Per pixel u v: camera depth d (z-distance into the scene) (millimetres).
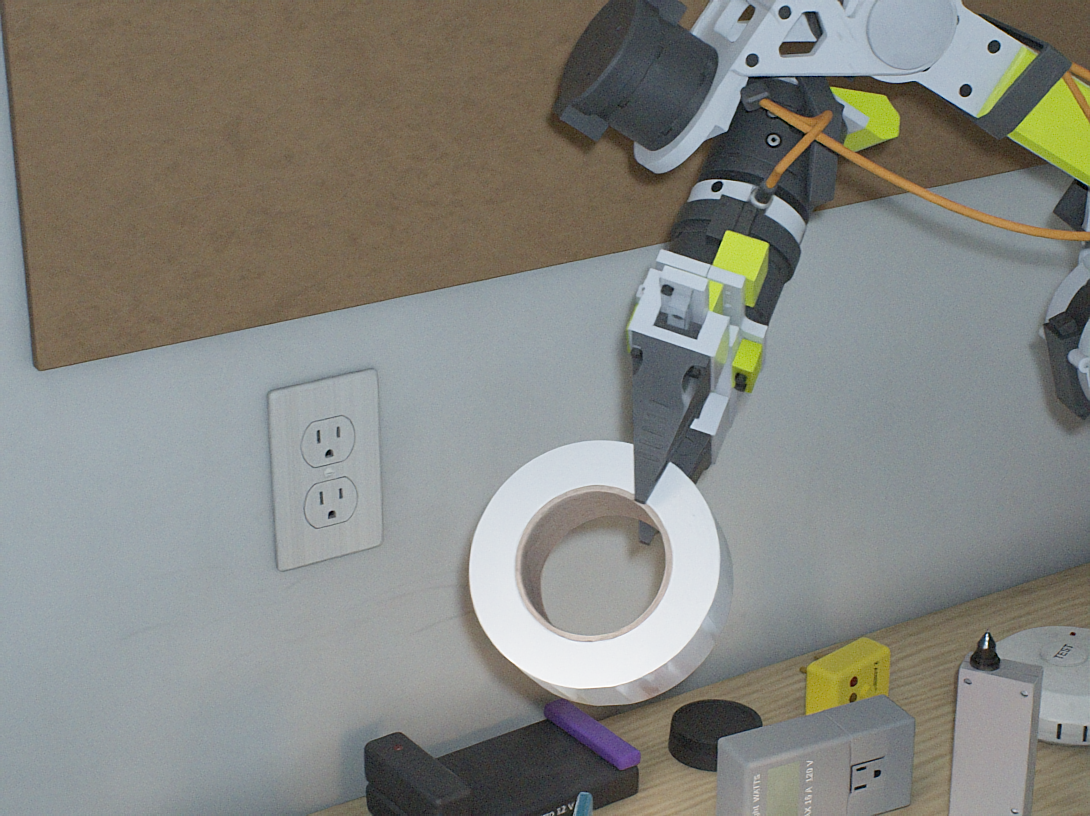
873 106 1133
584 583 1497
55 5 1172
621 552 1505
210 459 1317
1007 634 1635
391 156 1305
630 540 1506
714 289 1026
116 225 1229
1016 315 1631
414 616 1431
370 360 1354
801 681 1574
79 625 1306
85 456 1274
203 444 1312
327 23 1257
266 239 1280
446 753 1480
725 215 1072
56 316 1227
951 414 1628
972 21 1084
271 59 1246
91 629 1311
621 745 1434
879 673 1521
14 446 1249
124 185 1224
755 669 1605
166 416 1293
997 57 1094
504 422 1421
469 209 1345
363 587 1404
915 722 1406
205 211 1254
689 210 1093
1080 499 1730
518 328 1403
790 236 1088
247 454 1330
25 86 1177
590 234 1397
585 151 1376
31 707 1307
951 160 1536
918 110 1506
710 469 1523
